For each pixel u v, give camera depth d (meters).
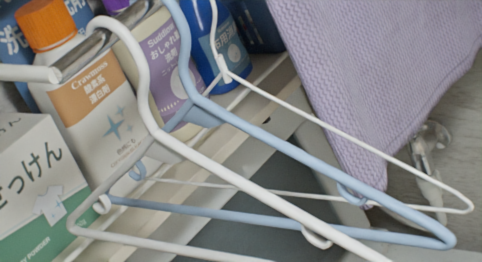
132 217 1.011
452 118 1.450
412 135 0.936
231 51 1.191
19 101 1.206
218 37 1.170
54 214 0.996
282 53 1.242
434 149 1.512
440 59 0.978
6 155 0.950
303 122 1.448
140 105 0.691
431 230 0.654
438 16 0.968
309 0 0.806
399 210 0.663
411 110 0.933
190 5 1.157
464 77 1.388
